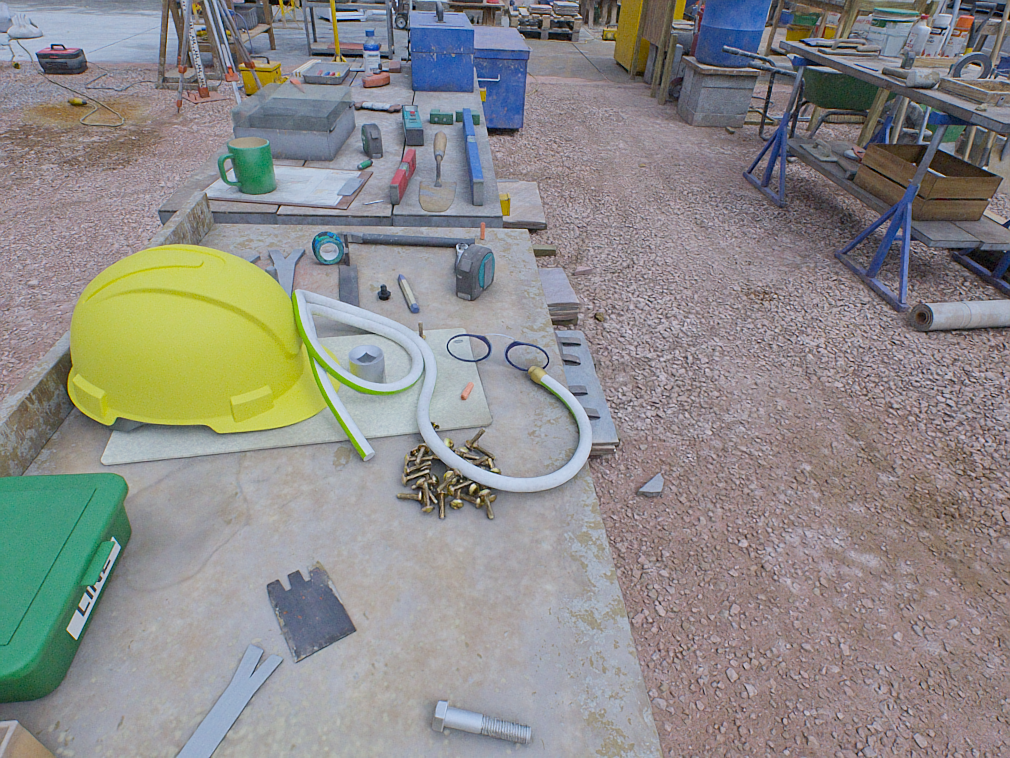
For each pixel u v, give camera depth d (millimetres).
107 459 610
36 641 399
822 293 2695
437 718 416
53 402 640
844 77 3872
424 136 1618
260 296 622
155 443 631
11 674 384
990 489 1762
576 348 2061
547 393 739
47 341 2115
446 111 1838
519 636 485
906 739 1196
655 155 4224
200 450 627
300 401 676
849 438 1911
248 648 463
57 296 2357
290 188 1260
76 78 5177
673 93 5566
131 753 405
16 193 3147
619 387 2069
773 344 2336
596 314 2416
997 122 2110
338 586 513
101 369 584
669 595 1430
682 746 1165
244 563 527
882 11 3263
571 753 419
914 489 1748
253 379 627
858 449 1872
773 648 1331
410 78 2186
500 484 586
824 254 3029
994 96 2278
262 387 640
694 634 1350
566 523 580
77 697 432
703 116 4859
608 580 531
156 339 569
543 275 2431
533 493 608
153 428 649
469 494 603
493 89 4164
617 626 497
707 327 2413
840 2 5655
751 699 1244
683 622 1372
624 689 456
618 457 1795
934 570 1524
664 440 1861
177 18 5355
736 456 1825
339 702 438
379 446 651
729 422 1946
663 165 4048
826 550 1557
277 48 6729
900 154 3008
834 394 2100
